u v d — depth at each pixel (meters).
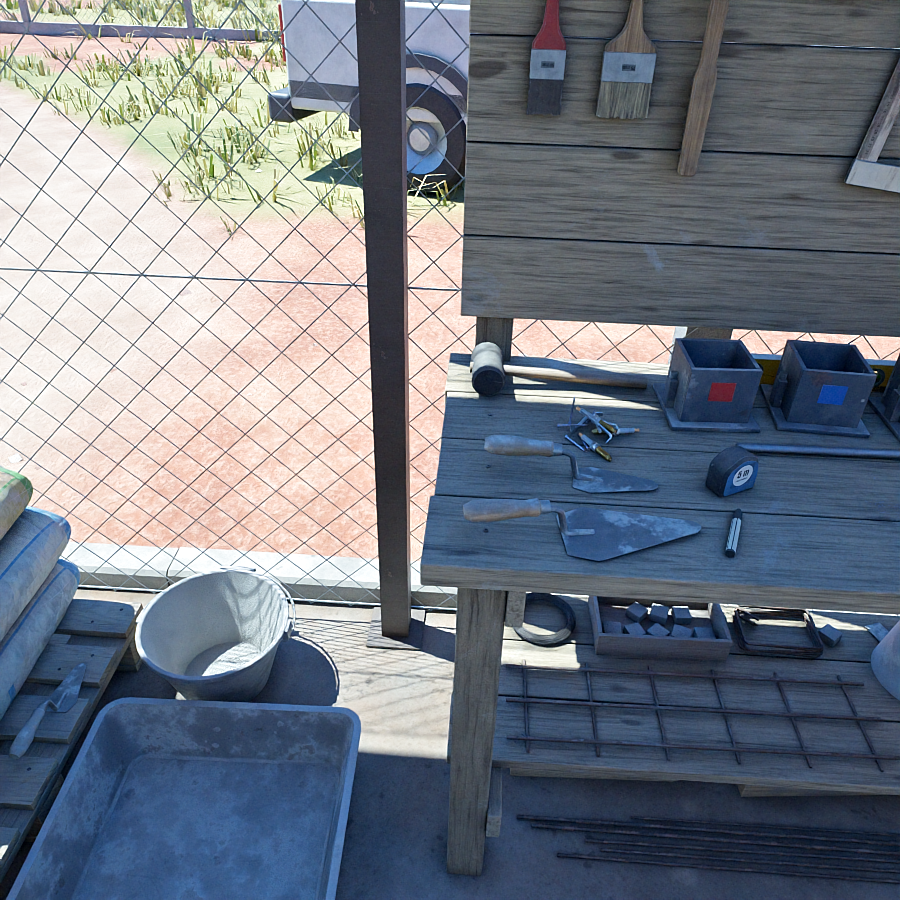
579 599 1.761
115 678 1.857
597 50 1.131
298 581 2.048
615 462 1.190
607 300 1.353
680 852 1.539
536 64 1.129
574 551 1.012
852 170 1.190
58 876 1.408
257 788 1.625
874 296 1.319
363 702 1.818
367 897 1.452
